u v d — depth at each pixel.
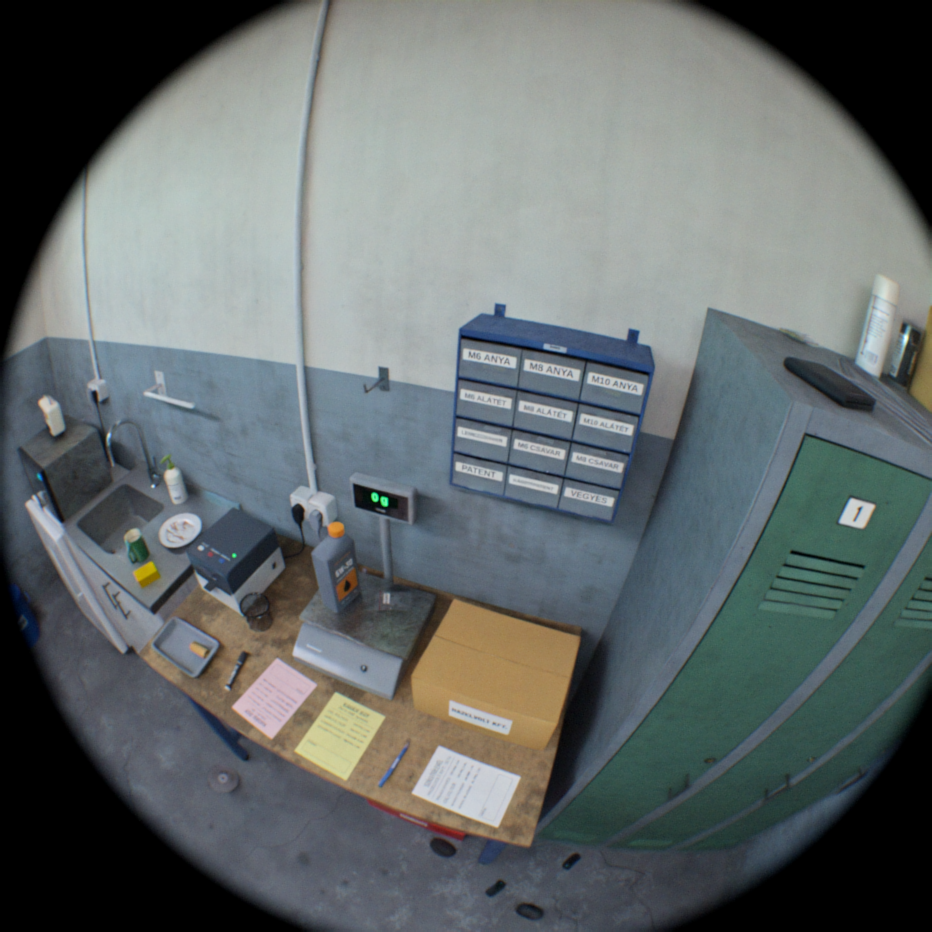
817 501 0.403
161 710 1.455
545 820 1.094
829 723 0.574
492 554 1.242
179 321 1.170
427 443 1.124
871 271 0.607
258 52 0.674
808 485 0.399
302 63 0.690
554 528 1.142
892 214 0.518
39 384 1.573
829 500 0.397
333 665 1.030
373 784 0.808
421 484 1.192
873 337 0.579
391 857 1.172
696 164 0.649
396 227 0.876
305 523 1.416
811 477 0.393
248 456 1.350
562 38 0.574
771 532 0.438
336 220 0.897
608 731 0.773
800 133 0.527
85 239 1.123
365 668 1.023
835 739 0.597
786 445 0.388
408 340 1.003
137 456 1.628
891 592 0.416
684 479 0.771
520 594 1.290
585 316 0.870
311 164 0.836
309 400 1.165
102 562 1.136
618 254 0.789
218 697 0.906
